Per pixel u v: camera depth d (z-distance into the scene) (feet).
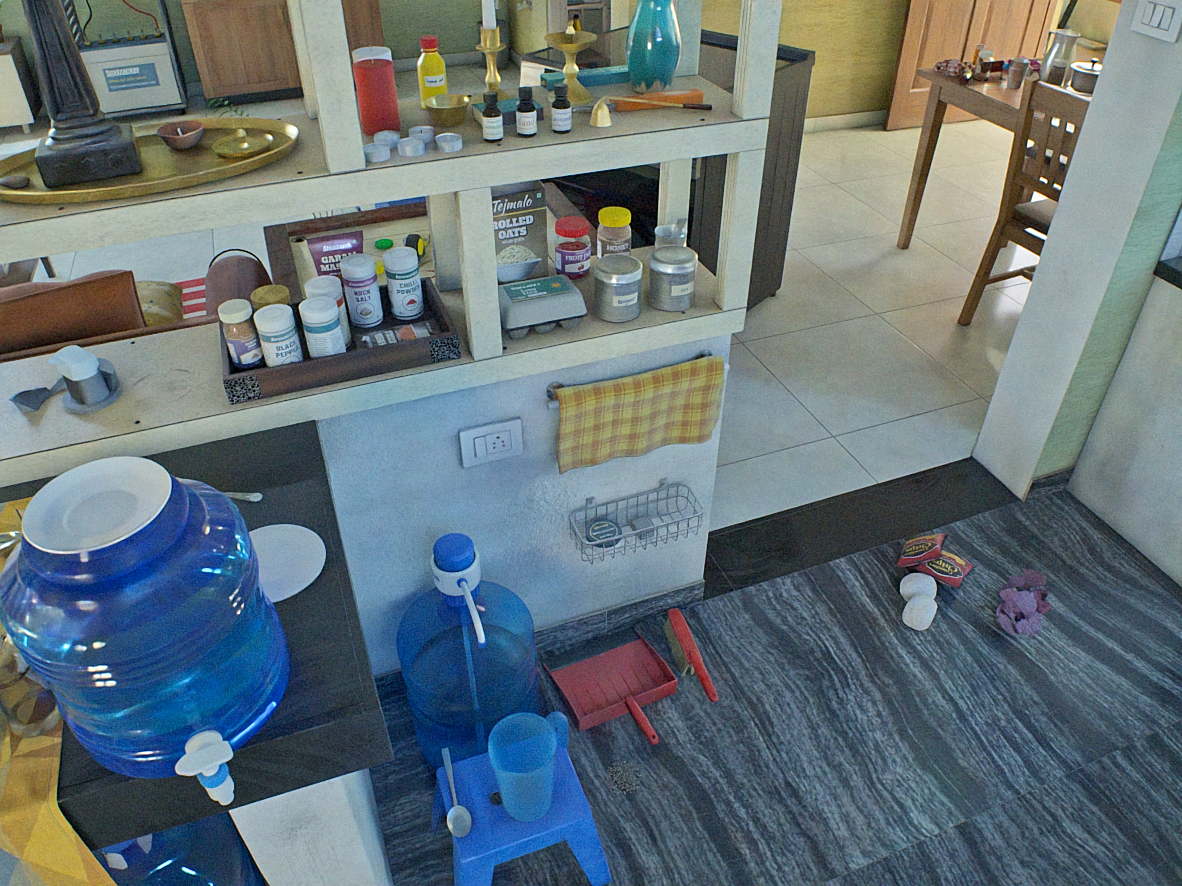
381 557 5.588
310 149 4.183
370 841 4.386
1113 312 6.930
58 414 4.417
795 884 5.304
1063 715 6.250
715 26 14.507
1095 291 6.823
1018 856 5.417
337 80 3.701
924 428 9.020
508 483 5.613
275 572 3.734
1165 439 7.095
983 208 13.604
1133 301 6.945
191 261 12.107
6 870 2.970
